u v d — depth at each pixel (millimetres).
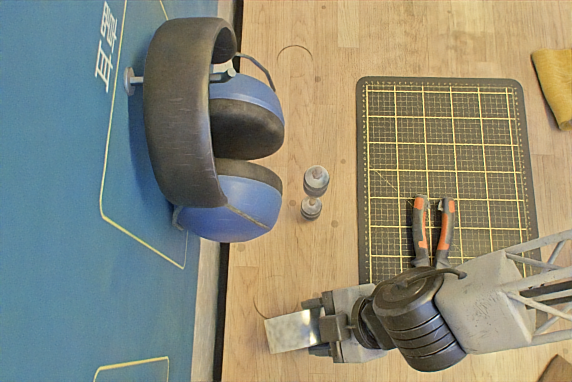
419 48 960
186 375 462
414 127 915
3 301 164
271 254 859
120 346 279
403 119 919
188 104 262
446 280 574
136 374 310
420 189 885
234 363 813
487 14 979
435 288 568
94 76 233
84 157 225
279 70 949
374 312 630
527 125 919
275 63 952
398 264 851
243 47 961
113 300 266
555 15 978
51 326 198
